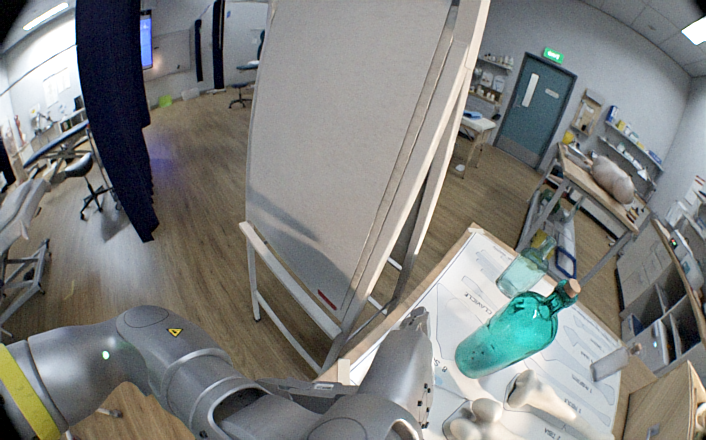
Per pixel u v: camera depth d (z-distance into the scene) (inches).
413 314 8.71
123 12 14.92
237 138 103.28
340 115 12.57
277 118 16.89
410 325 7.38
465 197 89.17
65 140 54.12
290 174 17.54
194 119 125.20
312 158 15.24
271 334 40.32
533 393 8.93
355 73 11.00
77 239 39.64
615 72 60.75
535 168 141.04
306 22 11.96
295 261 20.86
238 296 44.86
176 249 49.82
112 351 3.19
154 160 81.34
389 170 11.53
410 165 10.83
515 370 11.86
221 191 70.32
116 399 18.07
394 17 8.37
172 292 40.96
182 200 64.08
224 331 38.30
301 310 45.52
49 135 55.85
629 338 36.44
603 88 73.99
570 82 92.61
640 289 41.31
